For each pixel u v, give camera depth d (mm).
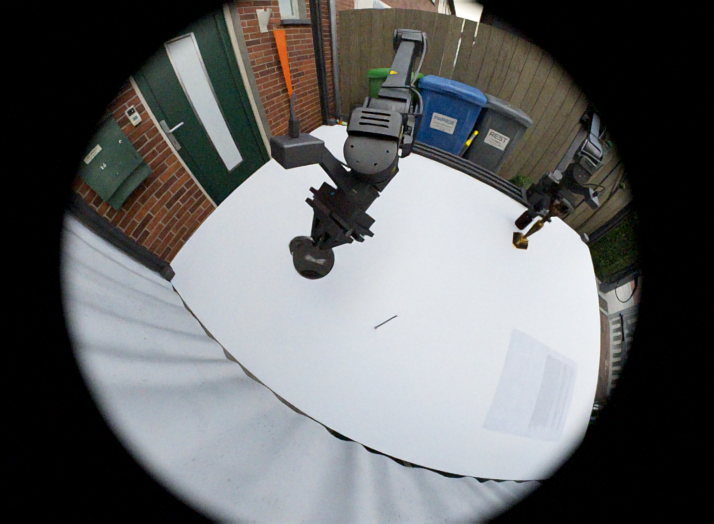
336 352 391
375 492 153
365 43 1165
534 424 247
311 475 153
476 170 676
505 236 529
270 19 600
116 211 556
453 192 624
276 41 791
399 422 312
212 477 75
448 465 244
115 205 498
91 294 113
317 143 140
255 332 410
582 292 407
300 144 132
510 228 546
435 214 569
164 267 462
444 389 339
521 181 1413
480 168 690
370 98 197
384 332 409
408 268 482
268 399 308
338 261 496
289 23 722
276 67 1031
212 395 200
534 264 475
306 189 634
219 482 74
